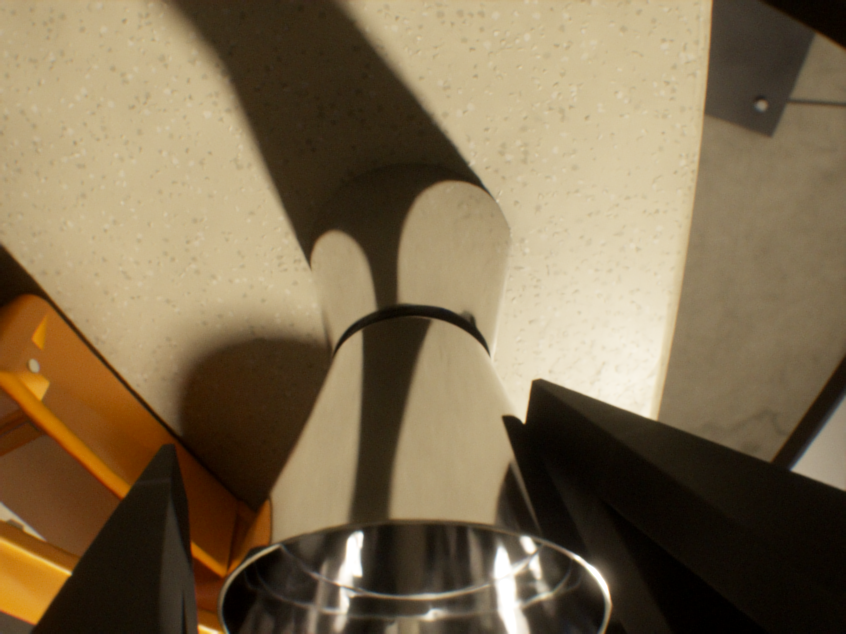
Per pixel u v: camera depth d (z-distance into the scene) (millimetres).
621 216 141
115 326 155
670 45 118
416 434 79
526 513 71
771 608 61
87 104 122
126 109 124
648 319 157
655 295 153
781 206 1138
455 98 125
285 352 161
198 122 126
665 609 78
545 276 150
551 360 164
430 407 84
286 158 132
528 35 118
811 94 1005
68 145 127
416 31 117
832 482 245
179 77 121
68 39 114
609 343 161
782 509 66
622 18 115
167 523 69
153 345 159
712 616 79
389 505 67
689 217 142
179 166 132
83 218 138
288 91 124
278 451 181
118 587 58
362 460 75
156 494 72
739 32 938
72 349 151
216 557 170
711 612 79
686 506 72
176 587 68
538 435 98
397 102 126
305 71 121
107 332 156
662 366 166
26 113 122
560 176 135
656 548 84
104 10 111
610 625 1992
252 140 129
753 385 1399
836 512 64
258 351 161
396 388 88
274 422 175
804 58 956
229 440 179
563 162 133
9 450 141
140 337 158
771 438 1504
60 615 54
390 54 120
